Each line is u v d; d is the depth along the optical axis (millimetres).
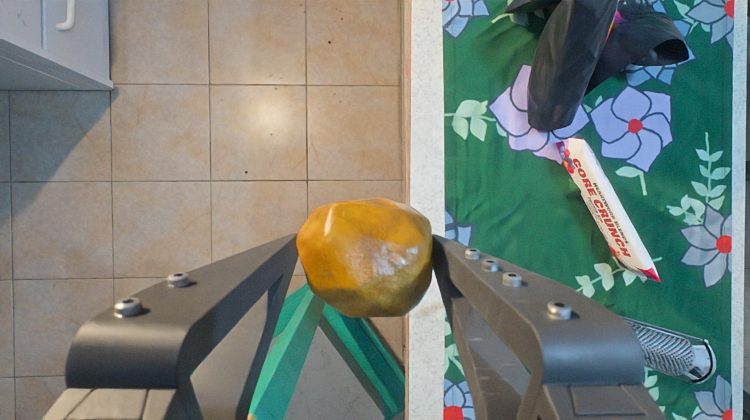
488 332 114
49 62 955
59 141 1212
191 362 72
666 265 388
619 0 375
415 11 373
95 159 1217
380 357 1115
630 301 386
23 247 1211
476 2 375
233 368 103
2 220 1207
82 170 1216
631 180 385
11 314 1212
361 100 1253
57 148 1212
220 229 1238
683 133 386
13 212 1208
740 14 388
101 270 1223
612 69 345
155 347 67
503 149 378
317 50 1244
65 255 1217
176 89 1226
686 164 387
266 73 1238
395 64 1257
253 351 106
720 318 391
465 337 112
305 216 1250
